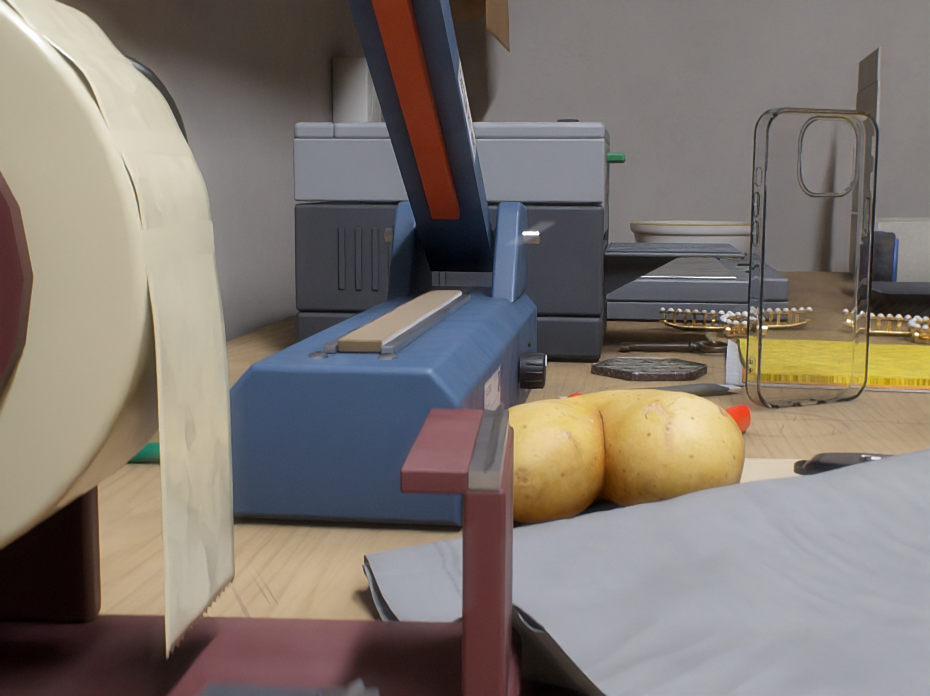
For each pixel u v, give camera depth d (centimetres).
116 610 34.6
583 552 36.5
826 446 56.6
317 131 82.5
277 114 110.1
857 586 34.9
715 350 85.6
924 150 166.4
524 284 72.0
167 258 22.2
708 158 170.0
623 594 34.3
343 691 11.6
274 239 109.9
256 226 104.6
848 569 36.2
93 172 20.6
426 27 51.3
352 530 42.6
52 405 21.2
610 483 42.4
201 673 24.4
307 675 24.3
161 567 38.5
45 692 23.5
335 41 130.6
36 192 20.7
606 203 87.9
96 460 21.6
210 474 24.4
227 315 97.6
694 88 169.1
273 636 26.4
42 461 21.3
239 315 100.6
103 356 21.0
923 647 30.4
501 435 23.3
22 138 20.6
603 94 170.8
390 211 82.5
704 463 40.9
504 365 55.4
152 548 40.5
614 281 85.0
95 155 20.6
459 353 46.8
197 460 23.5
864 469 42.4
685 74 169.1
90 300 20.9
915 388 71.3
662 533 37.4
